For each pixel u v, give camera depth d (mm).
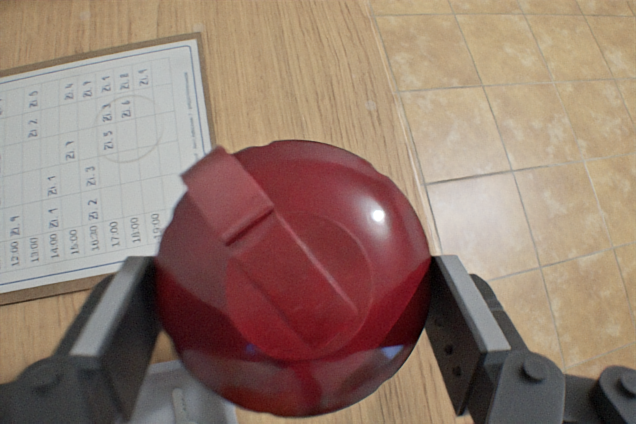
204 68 370
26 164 327
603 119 1356
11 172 323
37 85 347
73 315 303
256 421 298
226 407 279
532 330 1115
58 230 315
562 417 60
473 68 1339
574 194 1253
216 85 370
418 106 1269
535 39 1419
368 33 405
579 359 1105
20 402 59
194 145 348
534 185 1243
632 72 1445
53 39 367
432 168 1216
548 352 1102
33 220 315
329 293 83
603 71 1422
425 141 1238
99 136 341
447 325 94
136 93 355
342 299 83
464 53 1353
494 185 1225
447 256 105
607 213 1250
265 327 81
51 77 351
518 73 1359
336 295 83
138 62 364
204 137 351
